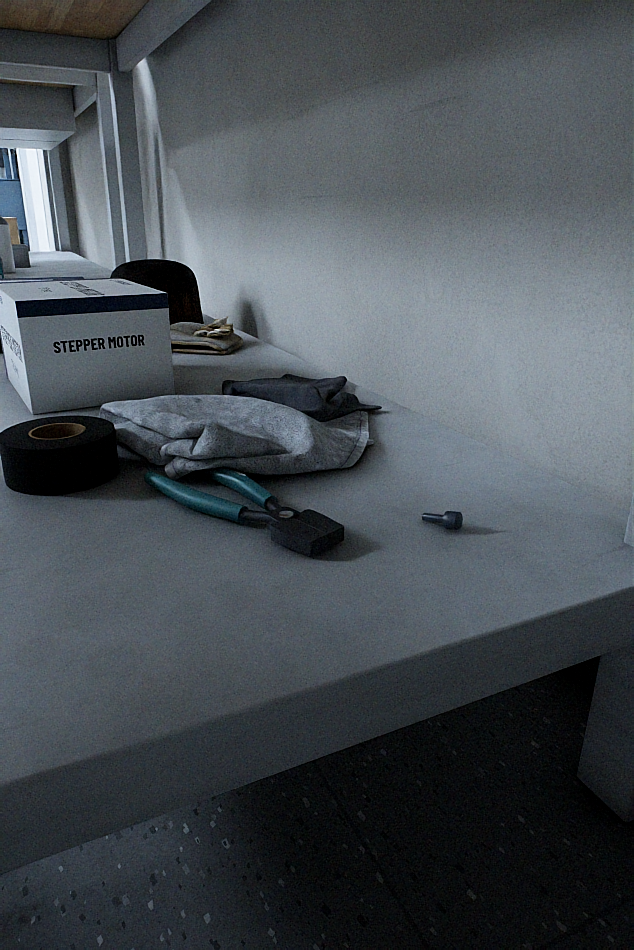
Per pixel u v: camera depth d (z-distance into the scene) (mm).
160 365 769
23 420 695
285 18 993
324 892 447
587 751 513
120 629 352
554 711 612
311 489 531
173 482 505
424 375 808
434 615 367
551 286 605
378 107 809
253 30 1101
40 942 415
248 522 474
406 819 502
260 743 308
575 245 574
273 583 397
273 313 1210
